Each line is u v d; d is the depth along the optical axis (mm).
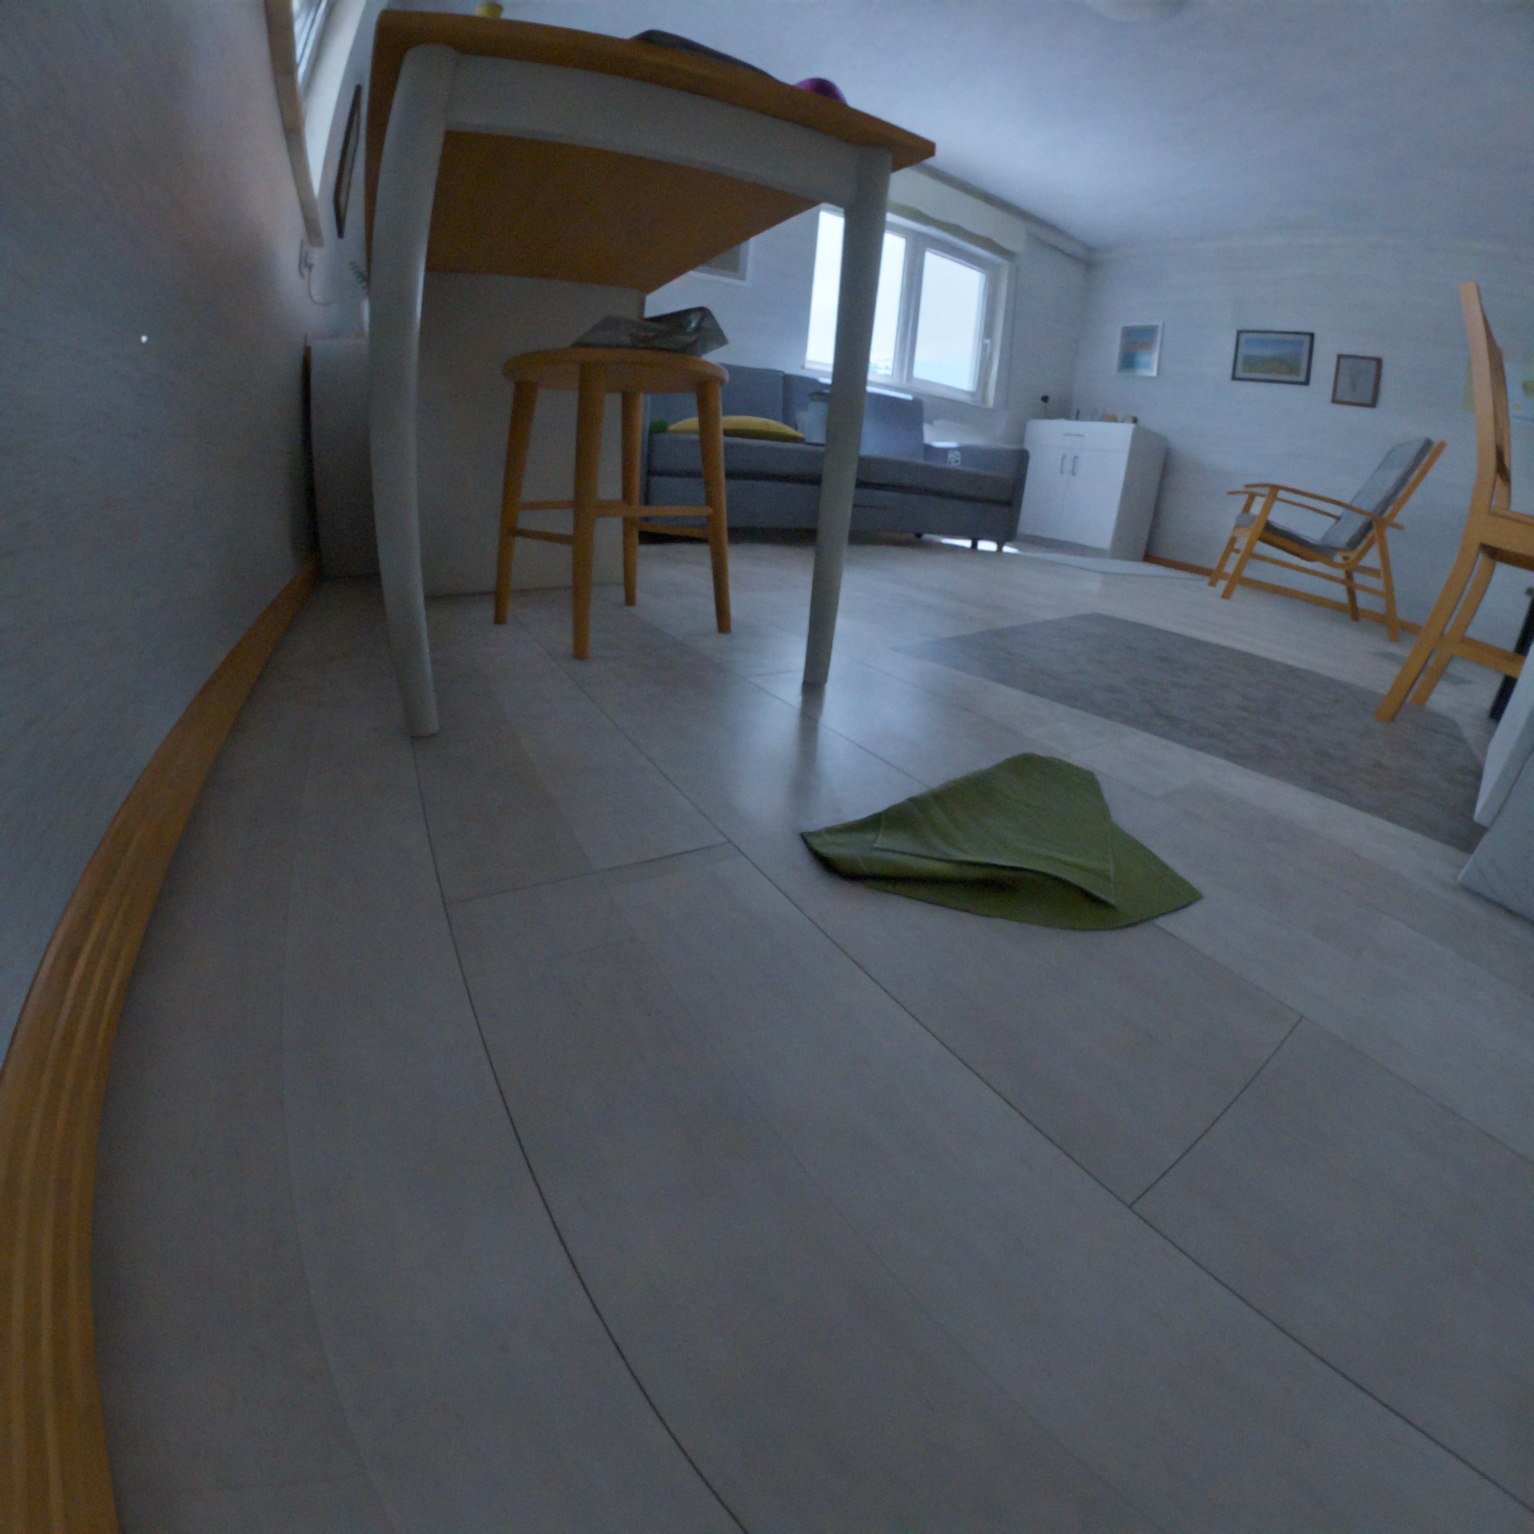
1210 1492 66
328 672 728
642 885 392
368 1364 114
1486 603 2160
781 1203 201
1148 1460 86
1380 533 1900
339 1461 75
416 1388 111
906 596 1460
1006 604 1494
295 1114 205
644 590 1312
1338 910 380
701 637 969
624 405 941
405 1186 186
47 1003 170
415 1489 74
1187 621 1603
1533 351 1500
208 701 503
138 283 280
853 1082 260
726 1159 219
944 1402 122
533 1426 107
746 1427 115
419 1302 142
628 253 870
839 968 333
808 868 423
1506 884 364
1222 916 380
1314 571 2113
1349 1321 115
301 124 526
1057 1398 118
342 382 1192
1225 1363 116
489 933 335
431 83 288
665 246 838
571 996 298
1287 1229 166
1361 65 762
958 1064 271
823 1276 172
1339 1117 215
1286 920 372
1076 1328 144
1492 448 602
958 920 377
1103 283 3485
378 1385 108
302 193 764
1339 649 1553
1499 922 346
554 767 534
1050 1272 168
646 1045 274
